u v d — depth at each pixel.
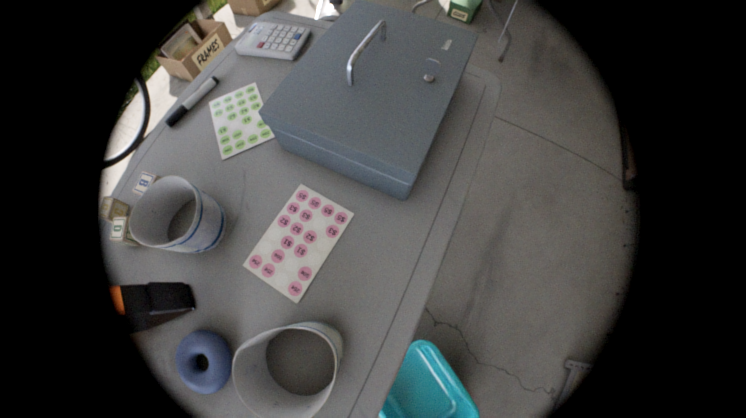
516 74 1.430
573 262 1.054
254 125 0.407
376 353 0.298
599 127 1.313
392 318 0.312
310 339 0.304
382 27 0.326
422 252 0.339
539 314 0.985
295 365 0.293
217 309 0.314
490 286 1.028
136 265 0.331
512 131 1.284
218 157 0.390
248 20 1.632
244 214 0.358
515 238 1.094
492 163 1.219
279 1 1.704
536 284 1.026
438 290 1.025
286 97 0.312
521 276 1.039
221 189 0.371
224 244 0.343
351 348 0.300
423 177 0.376
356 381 0.288
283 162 0.385
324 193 0.368
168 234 0.348
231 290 0.322
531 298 1.007
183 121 0.417
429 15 1.618
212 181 0.376
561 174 1.201
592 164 1.224
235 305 0.316
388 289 0.323
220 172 0.381
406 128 0.295
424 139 0.290
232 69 0.457
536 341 0.949
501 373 0.913
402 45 0.344
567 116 1.329
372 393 0.283
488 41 1.531
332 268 0.332
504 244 1.086
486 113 0.416
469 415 0.781
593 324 0.958
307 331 0.307
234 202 0.364
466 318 0.987
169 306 0.259
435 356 0.835
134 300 0.223
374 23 0.362
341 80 0.321
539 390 0.881
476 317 0.988
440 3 1.678
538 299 1.005
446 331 0.972
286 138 0.343
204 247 0.323
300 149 0.357
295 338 0.304
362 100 0.309
